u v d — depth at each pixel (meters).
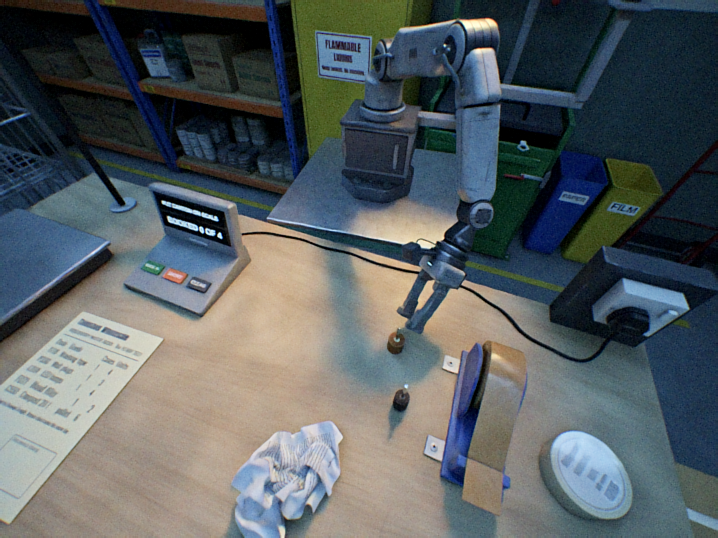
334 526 0.414
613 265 0.493
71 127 0.709
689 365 1.480
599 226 1.720
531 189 1.542
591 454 0.442
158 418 0.502
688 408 1.345
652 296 0.475
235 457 0.467
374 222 0.845
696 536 0.751
